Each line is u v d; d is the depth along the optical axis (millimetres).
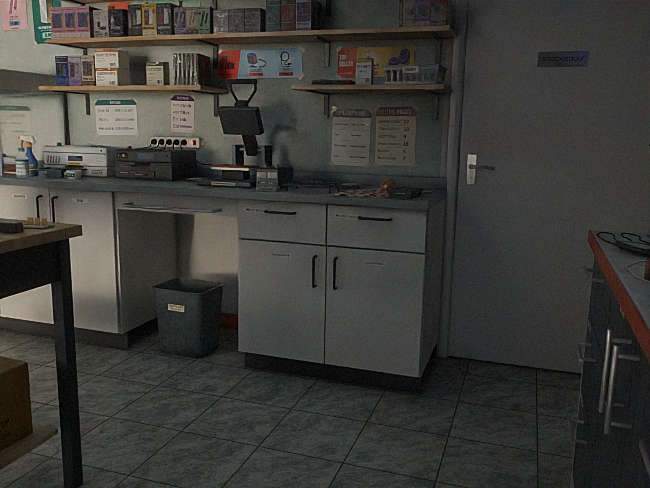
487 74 2949
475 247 3105
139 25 3281
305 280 2803
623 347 1224
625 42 2740
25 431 1901
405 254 2630
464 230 3109
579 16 2781
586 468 1642
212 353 3236
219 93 3417
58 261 1860
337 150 3250
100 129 3708
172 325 3168
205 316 3136
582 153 2872
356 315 2750
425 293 2666
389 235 2639
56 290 1881
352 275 2725
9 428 1844
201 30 3166
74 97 3733
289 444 2317
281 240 2808
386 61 3089
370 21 3084
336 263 2740
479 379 2965
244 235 2865
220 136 3459
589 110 2832
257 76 3322
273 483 2060
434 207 2727
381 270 2677
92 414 2526
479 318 3159
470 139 3025
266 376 2950
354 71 3150
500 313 3120
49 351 3218
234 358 3172
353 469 2155
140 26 3280
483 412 2615
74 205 3153
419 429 2454
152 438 2342
